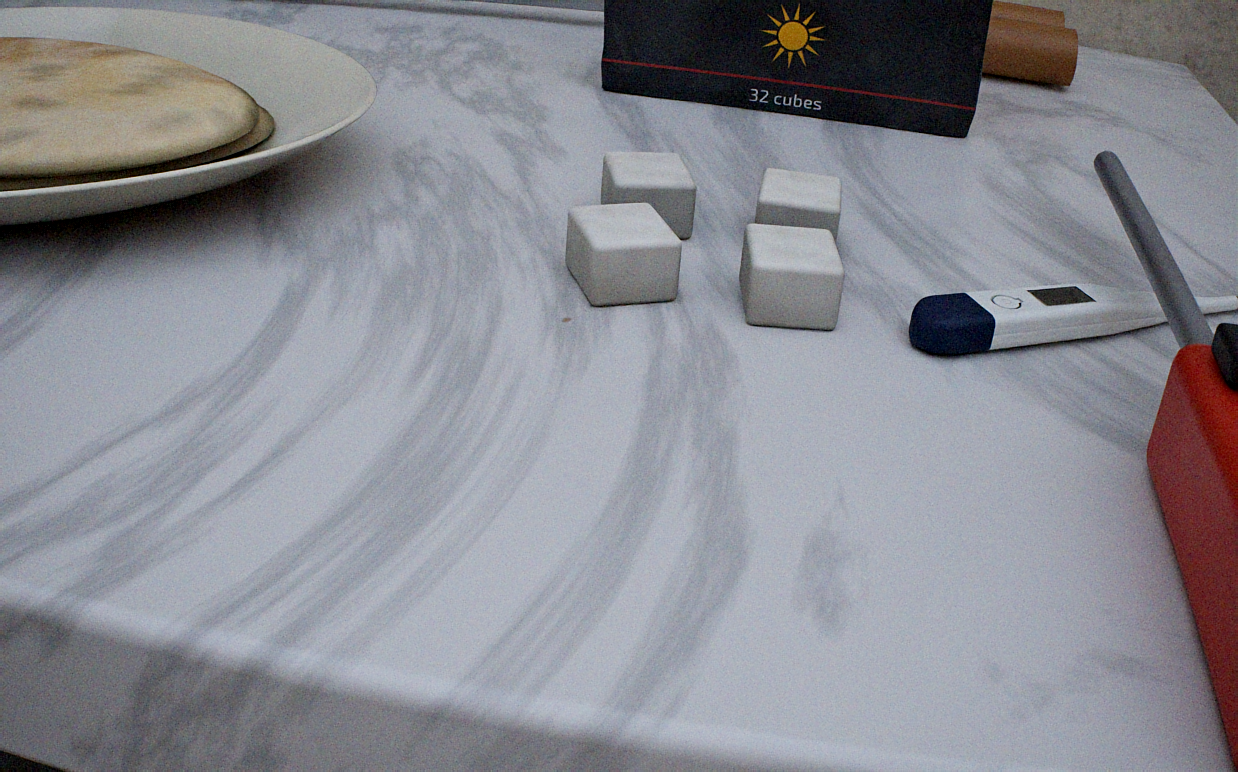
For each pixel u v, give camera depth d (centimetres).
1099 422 30.2
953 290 36.4
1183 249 41.0
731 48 48.9
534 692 20.9
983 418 30.0
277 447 26.7
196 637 21.4
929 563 24.8
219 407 27.9
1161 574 24.8
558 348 31.5
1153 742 20.4
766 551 24.9
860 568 24.6
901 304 35.3
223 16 58.8
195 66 46.0
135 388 28.4
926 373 31.8
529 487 26.2
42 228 35.9
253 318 31.8
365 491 25.6
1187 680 21.9
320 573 23.2
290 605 22.3
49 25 48.1
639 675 21.5
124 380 28.6
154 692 22.0
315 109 40.8
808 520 25.9
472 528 24.8
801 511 26.1
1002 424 29.8
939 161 46.5
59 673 22.3
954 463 28.2
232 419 27.6
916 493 27.0
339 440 27.2
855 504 26.5
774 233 34.3
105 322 31.0
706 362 31.5
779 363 31.7
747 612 23.2
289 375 29.4
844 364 31.9
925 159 46.5
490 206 39.3
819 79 48.9
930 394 30.9
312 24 57.8
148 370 29.1
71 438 26.3
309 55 44.1
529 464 27.0
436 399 29.0
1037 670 22.1
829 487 27.0
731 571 24.2
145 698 22.1
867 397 30.5
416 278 34.5
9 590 21.8
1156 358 33.6
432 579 23.3
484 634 22.1
